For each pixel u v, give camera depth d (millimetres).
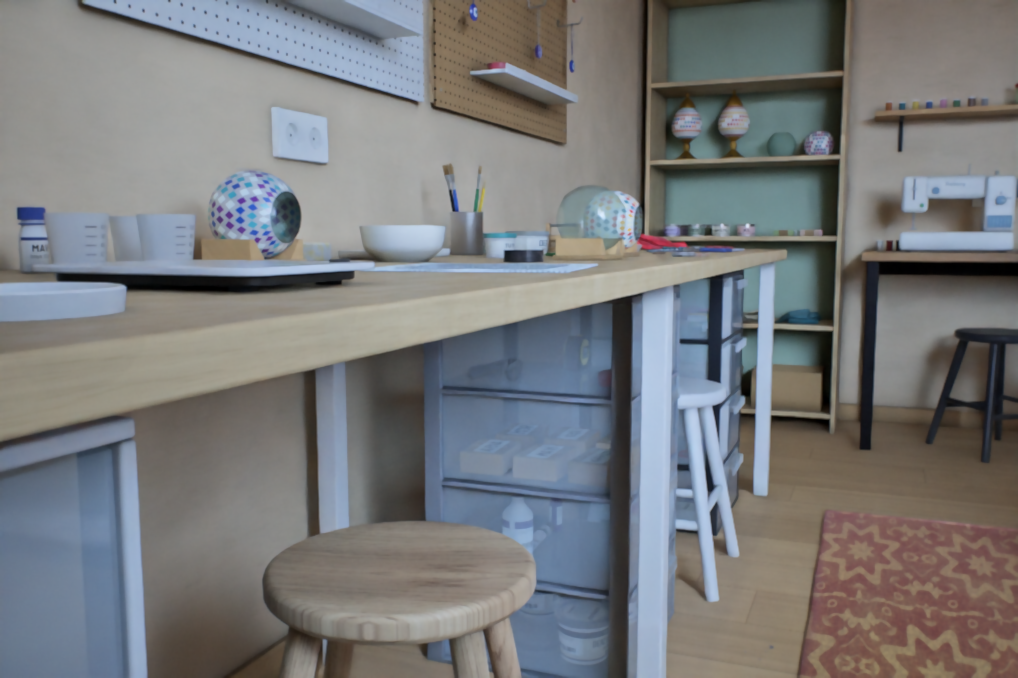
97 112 1223
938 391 3829
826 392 3974
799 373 3751
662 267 1203
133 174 1286
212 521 1471
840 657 1713
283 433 1638
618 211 1727
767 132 3953
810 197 3914
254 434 1562
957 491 2854
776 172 3956
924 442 3533
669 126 4111
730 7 3957
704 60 4022
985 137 3664
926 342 3827
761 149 3970
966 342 3397
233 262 744
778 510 2658
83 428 471
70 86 1181
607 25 3397
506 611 894
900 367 3875
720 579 2123
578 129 3130
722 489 2220
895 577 2121
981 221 3403
